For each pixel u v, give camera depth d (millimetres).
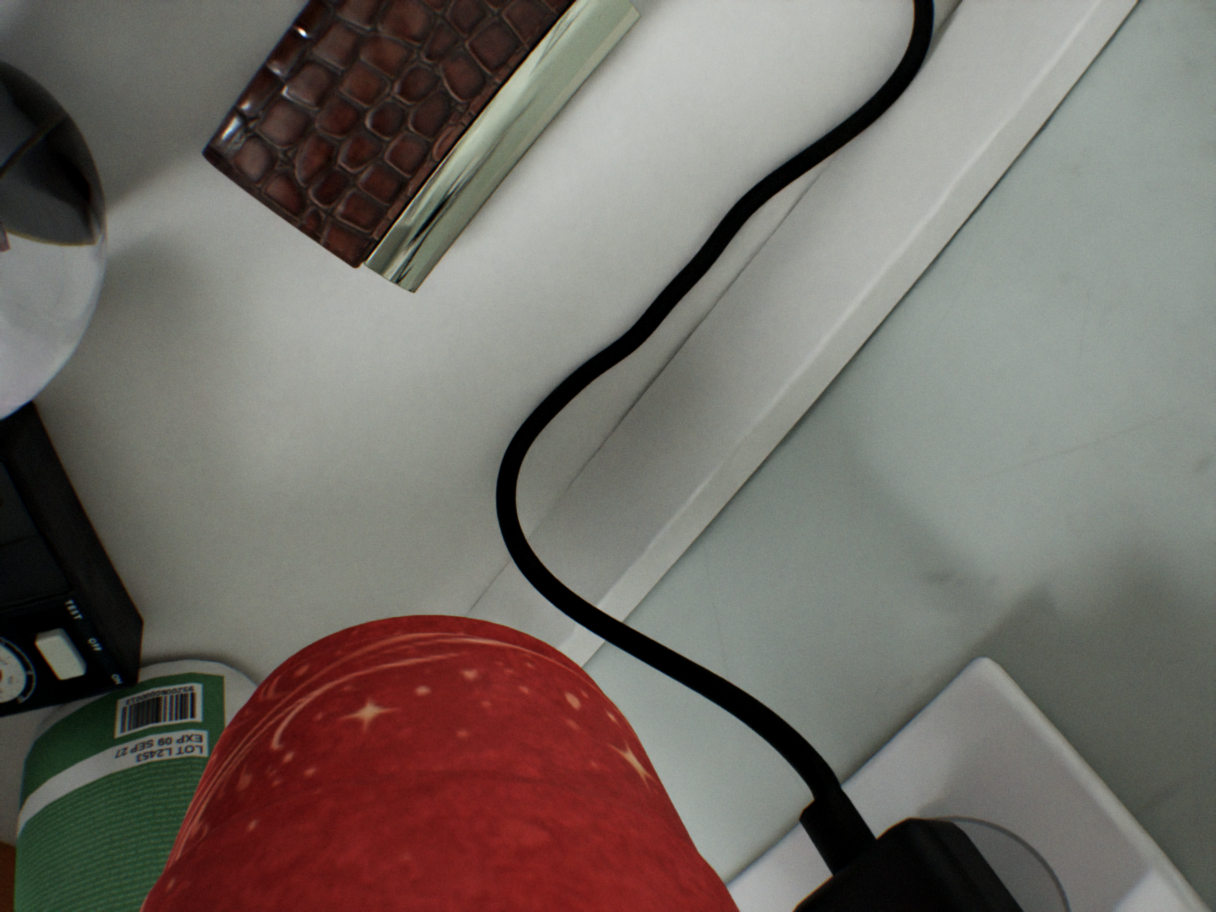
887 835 132
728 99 218
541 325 237
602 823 57
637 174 221
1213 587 134
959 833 135
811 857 163
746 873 173
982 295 199
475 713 66
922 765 155
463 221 201
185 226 184
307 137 174
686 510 230
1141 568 146
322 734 63
